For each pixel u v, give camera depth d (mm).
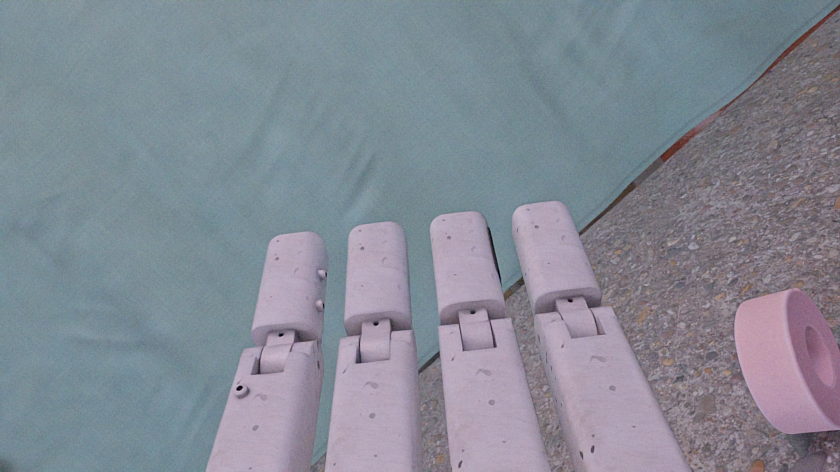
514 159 626
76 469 676
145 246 627
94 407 669
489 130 617
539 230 121
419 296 656
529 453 80
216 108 596
